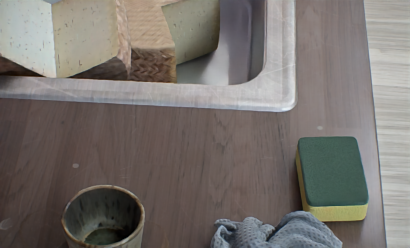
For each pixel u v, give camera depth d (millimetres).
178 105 1138
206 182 1055
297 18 1261
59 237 996
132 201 960
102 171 1063
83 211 973
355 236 1006
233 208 1030
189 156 1082
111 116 1124
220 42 1491
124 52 1200
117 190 965
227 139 1102
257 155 1086
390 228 2205
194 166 1072
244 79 1432
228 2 1563
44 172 1060
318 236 975
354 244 999
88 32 1212
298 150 1053
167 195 1041
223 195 1043
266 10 1271
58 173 1059
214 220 1018
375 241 1002
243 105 1137
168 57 1310
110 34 1196
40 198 1033
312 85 1170
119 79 1238
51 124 1113
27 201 1030
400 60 2624
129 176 1059
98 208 980
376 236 1007
